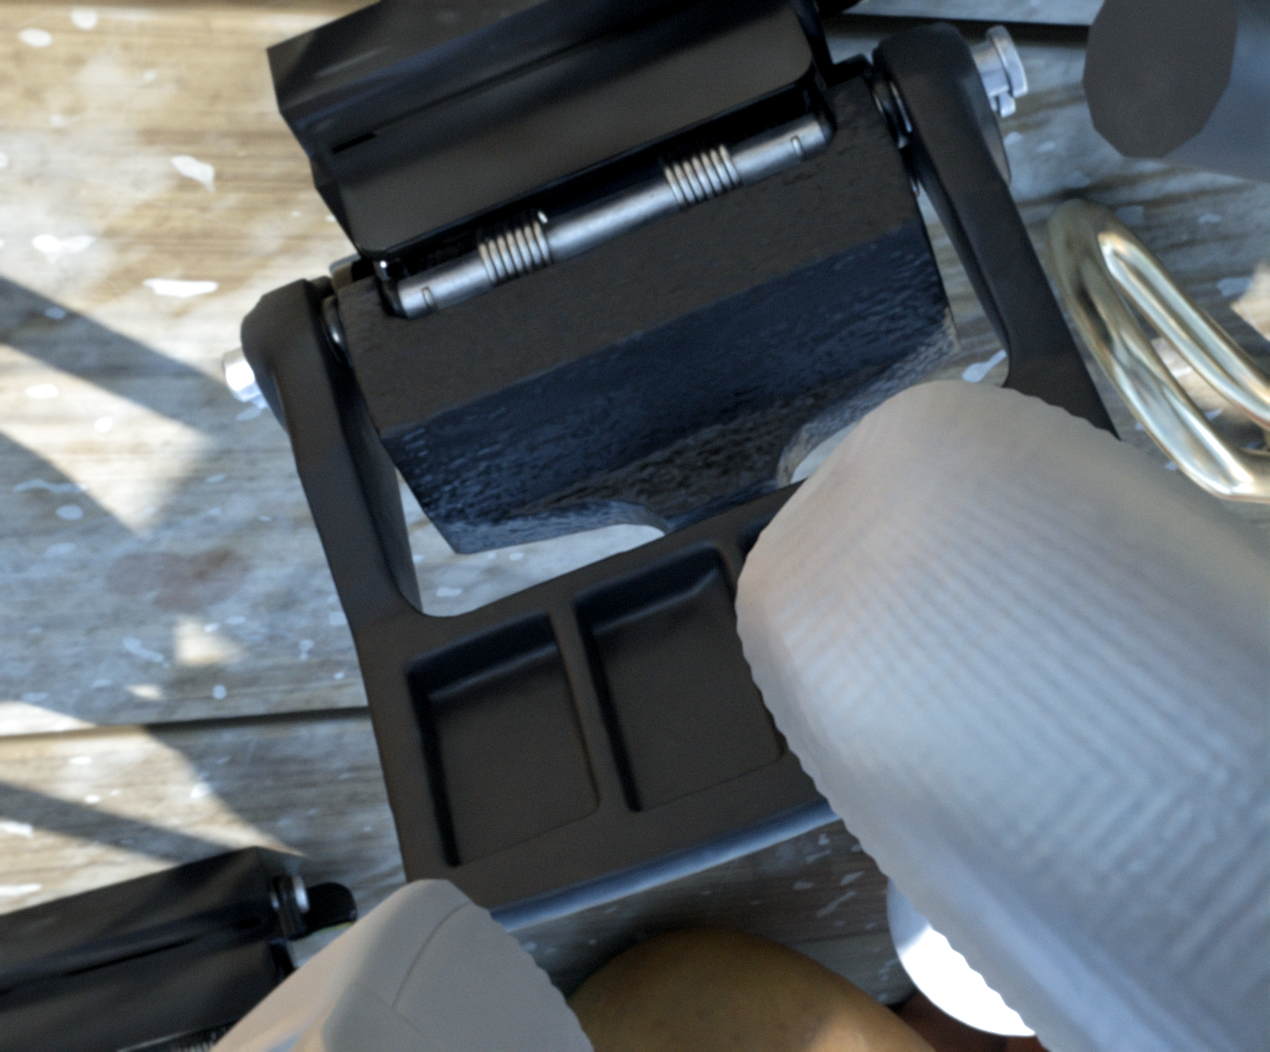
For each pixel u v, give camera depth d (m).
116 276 0.253
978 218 0.215
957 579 0.102
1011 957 0.101
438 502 0.225
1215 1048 0.098
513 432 0.222
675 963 0.403
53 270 0.249
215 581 0.302
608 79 0.230
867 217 0.218
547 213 0.248
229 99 0.237
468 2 0.229
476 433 0.221
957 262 0.293
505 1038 0.075
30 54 0.225
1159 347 0.322
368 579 0.216
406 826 0.201
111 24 0.225
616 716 0.206
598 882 0.193
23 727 0.316
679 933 0.414
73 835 0.342
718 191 0.226
